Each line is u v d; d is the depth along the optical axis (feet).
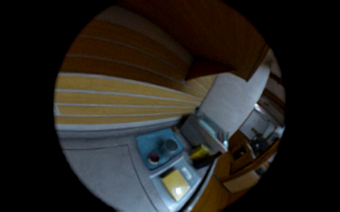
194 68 0.993
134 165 0.687
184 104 1.694
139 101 0.896
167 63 0.802
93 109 0.506
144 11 0.213
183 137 1.709
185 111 1.986
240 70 0.466
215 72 0.734
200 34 0.367
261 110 3.014
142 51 0.544
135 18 0.265
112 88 0.569
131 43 0.421
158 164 0.850
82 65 0.233
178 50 0.749
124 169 0.561
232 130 1.503
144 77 0.739
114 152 0.685
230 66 0.554
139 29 0.367
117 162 0.589
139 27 0.352
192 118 1.542
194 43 0.554
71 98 0.252
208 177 0.723
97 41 0.217
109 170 0.430
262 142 2.298
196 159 1.109
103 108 0.598
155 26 0.412
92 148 0.494
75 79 0.231
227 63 0.546
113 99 0.640
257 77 0.856
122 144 0.877
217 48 0.428
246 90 1.197
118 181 0.377
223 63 0.606
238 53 0.295
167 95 1.155
